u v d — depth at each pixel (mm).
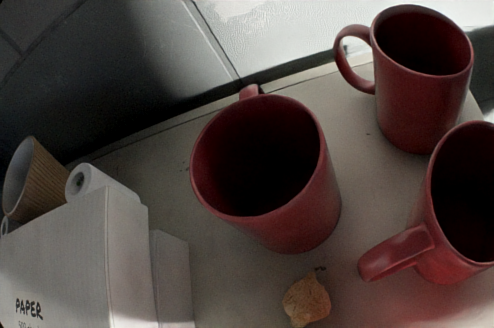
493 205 159
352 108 270
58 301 168
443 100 161
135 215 218
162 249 226
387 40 207
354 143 254
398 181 226
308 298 186
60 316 162
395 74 167
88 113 366
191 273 254
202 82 355
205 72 342
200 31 290
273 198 255
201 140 188
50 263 187
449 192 202
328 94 286
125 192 289
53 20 225
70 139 405
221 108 328
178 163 314
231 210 217
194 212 281
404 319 177
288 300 191
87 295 161
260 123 209
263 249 242
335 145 260
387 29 198
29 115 337
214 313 231
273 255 237
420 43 209
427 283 183
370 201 228
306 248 218
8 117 323
